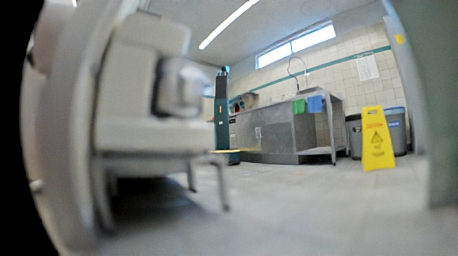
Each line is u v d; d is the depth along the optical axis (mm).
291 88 2970
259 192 1005
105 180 472
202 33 2665
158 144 543
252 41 3230
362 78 2157
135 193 705
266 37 3137
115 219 333
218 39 2970
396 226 363
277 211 688
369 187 820
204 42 2914
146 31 513
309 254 344
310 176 1354
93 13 186
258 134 2431
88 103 288
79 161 193
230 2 2034
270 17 2523
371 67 2070
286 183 1198
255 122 2524
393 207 499
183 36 685
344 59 2355
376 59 2025
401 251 237
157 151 540
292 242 419
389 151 1170
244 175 1579
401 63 1452
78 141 202
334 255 319
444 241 173
